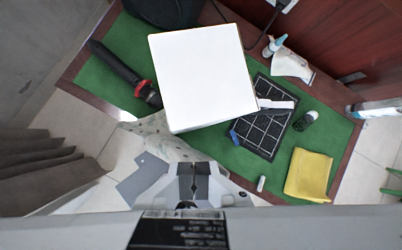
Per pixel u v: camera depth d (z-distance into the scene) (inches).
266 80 20.18
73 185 32.31
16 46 32.23
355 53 19.16
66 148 40.85
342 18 16.67
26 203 23.23
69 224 1.99
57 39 38.69
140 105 17.65
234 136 18.39
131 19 18.17
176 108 5.27
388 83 20.60
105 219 2.06
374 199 59.46
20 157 29.79
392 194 57.15
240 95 5.66
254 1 19.42
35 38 34.47
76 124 45.66
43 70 39.50
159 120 17.76
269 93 20.12
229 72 5.66
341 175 21.01
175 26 16.38
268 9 19.44
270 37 20.61
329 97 21.60
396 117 63.71
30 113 42.28
